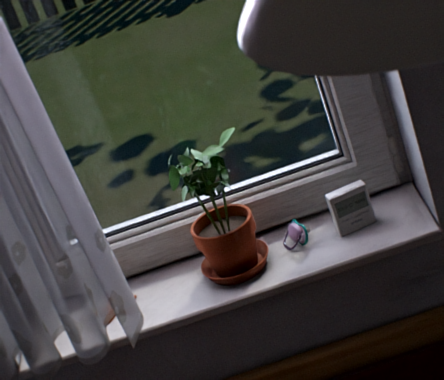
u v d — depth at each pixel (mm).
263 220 2073
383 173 2057
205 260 2032
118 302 1790
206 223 2016
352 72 667
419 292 1998
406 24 652
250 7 761
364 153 2036
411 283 1988
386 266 1968
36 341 1869
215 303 1939
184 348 1998
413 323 1988
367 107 1998
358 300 1992
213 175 1887
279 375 2002
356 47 665
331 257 1947
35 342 1902
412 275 1981
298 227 2001
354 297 1988
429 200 1964
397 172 2063
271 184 2059
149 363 2004
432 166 1893
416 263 1971
